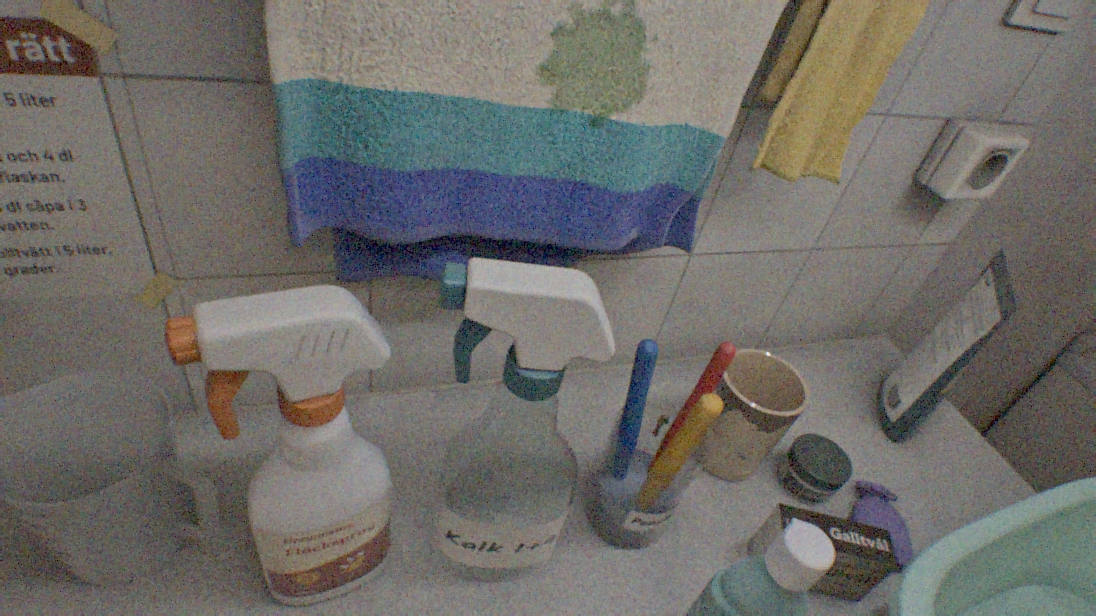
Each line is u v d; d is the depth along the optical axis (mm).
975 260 775
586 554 505
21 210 379
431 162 359
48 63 332
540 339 333
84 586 418
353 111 330
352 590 450
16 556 423
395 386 593
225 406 302
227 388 295
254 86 374
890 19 392
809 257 653
